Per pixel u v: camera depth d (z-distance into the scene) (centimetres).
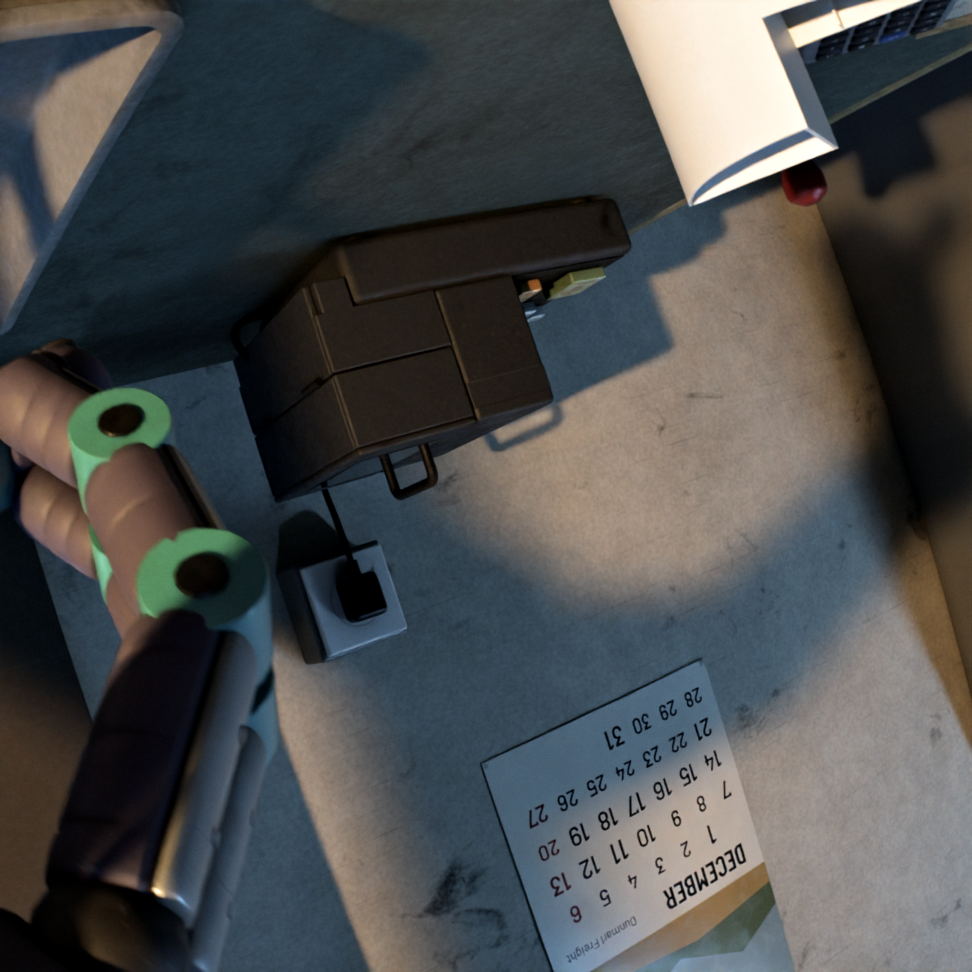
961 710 157.1
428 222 82.0
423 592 114.6
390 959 105.3
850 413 154.3
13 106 40.8
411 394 77.9
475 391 80.3
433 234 80.9
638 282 137.5
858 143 149.5
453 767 112.8
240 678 12.0
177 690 11.4
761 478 142.5
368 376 76.7
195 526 13.1
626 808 122.6
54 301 69.4
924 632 155.1
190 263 72.3
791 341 150.4
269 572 106.5
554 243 85.7
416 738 111.3
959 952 149.6
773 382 147.0
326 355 75.7
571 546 125.1
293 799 103.5
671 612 130.9
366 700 109.3
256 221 68.5
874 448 155.8
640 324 136.4
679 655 130.4
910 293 149.9
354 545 111.6
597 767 121.5
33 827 70.7
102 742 11.0
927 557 158.2
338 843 105.0
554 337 129.1
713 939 125.8
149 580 12.4
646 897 121.9
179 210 61.6
